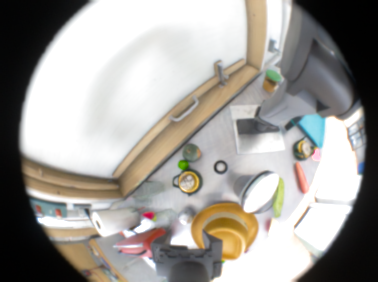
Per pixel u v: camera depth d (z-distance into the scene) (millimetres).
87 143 210
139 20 89
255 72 427
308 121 295
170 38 177
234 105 439
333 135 612
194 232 302
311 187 675
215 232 223
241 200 177
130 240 237
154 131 393
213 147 405
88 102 153
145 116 331
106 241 553
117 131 283
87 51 67
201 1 88
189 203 357
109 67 140
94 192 256
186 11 115
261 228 241
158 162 409
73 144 164
